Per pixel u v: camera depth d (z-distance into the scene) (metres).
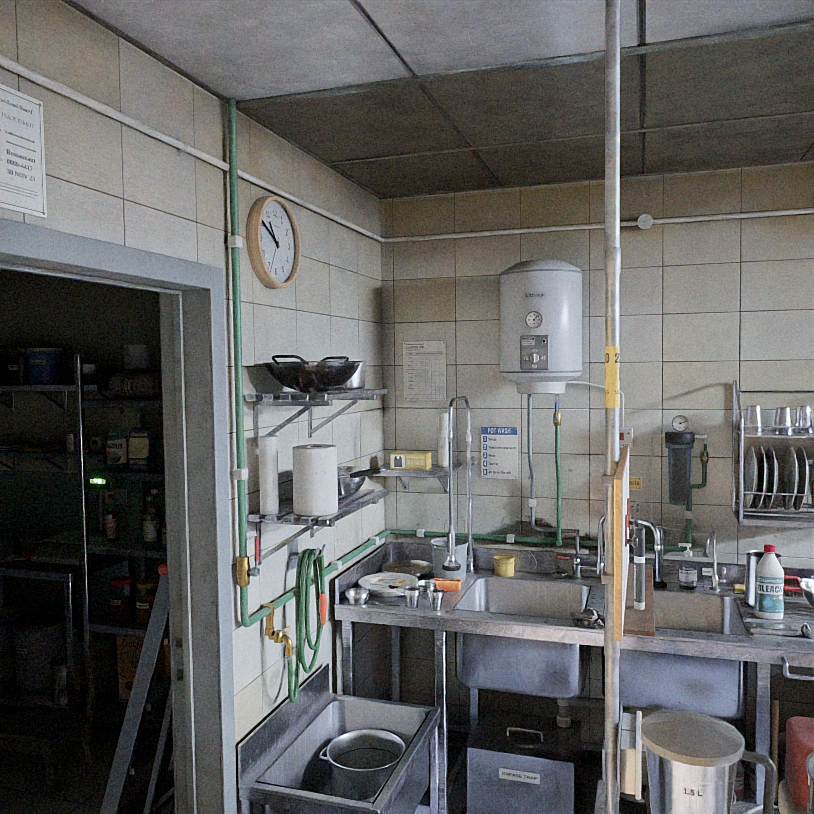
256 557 2.219
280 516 2.305
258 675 2.393
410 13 1.663
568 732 3.015
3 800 3.107
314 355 2.790
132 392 3.514
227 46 1.812
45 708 3.630
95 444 3.982
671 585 3.096
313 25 1.709
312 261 2.770
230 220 2.186
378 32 1.764
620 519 1.104
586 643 2.604
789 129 2.522
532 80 2.058
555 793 2.809
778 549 3.026
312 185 2.768
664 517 3.157
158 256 1.871
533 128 2.472
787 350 2.976
